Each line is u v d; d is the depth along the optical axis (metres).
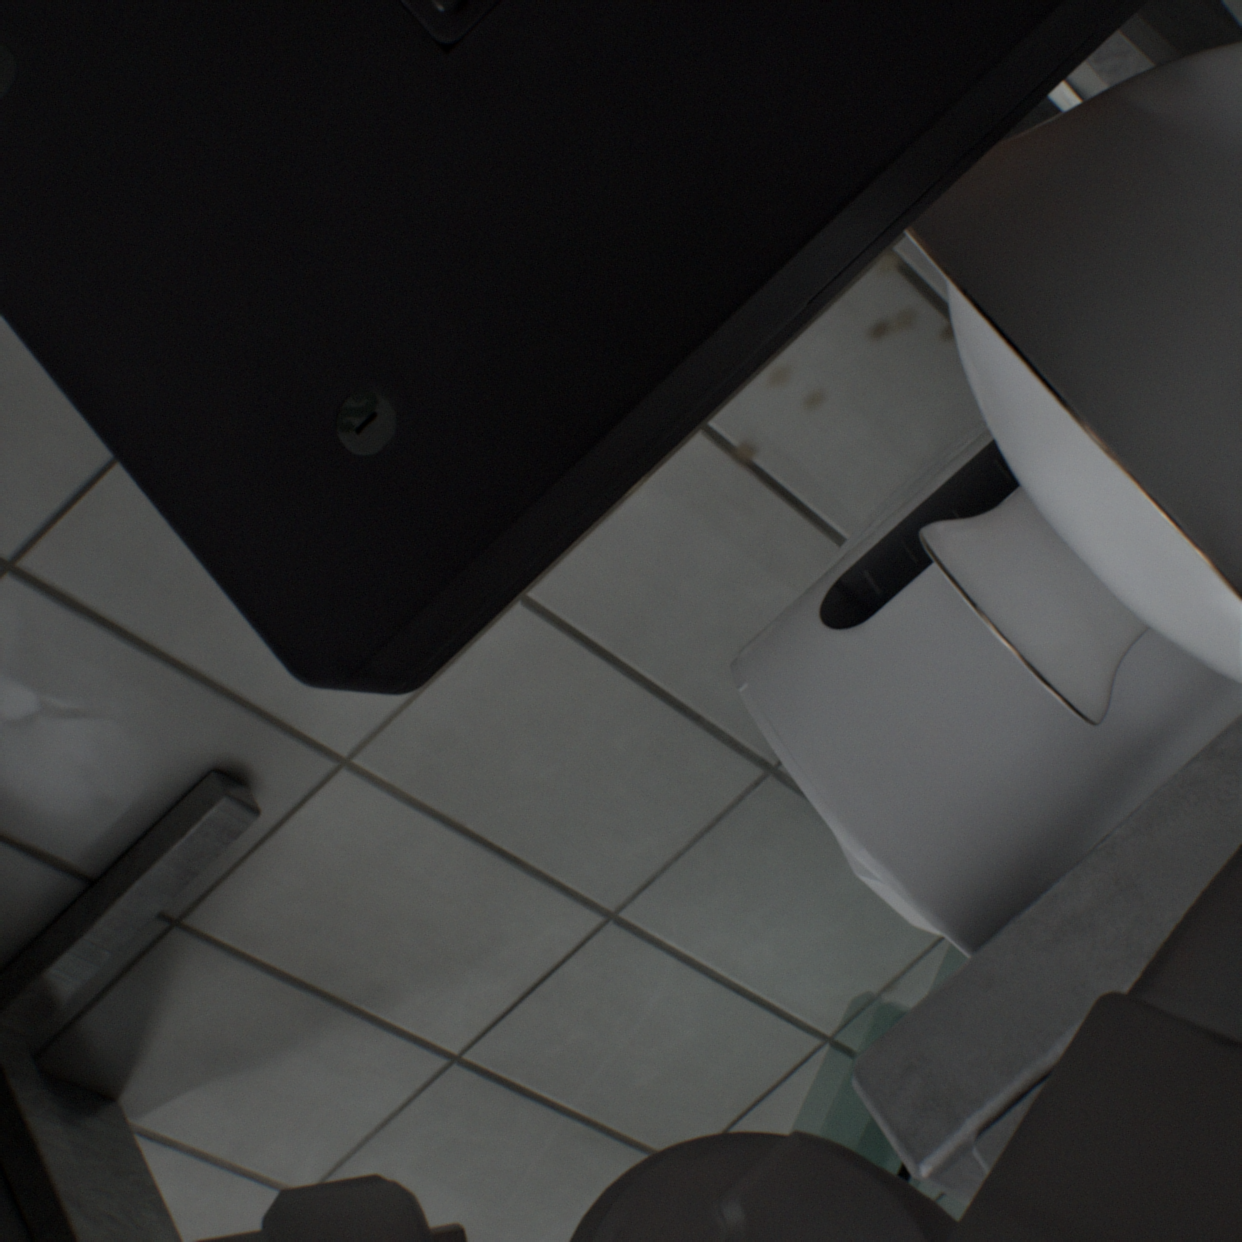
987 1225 0.134
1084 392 0.313
